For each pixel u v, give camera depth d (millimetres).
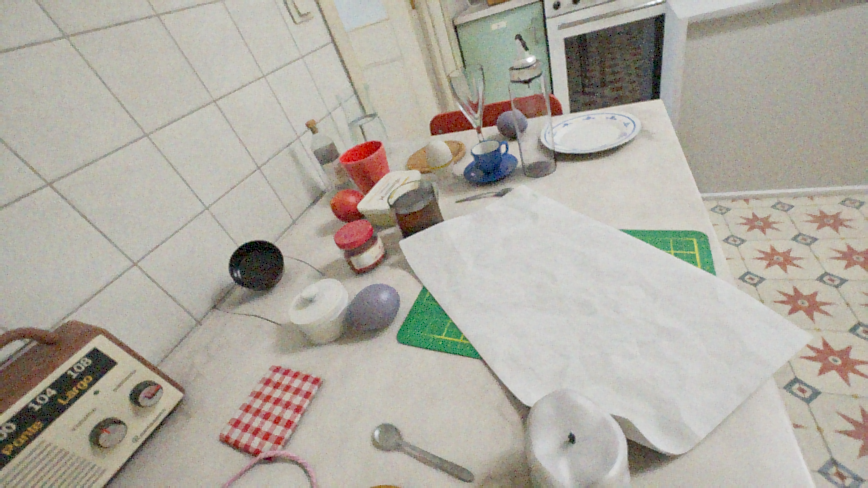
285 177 844
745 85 1273
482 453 334
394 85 2045
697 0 1307
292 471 374
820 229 1288
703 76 1296
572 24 1657
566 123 796
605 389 345
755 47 1198
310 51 933
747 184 1484
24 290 456
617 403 333
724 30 1196
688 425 303
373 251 585
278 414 421
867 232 1225
